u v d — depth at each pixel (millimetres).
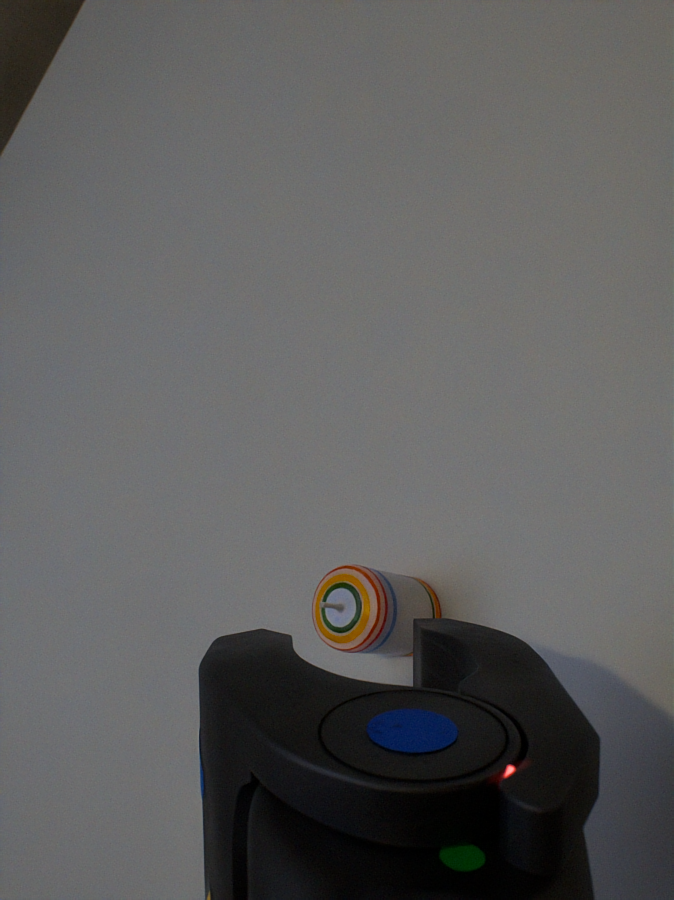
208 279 562
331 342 476
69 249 687
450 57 477
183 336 563
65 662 550
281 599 449
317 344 483
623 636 334
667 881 303
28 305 705
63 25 854
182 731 469
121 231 645
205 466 515
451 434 410
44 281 699
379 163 490
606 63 410
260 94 580
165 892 446
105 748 504
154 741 481
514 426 389
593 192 396
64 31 858
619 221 384
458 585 386
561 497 366
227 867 175
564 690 171
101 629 536
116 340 611
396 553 412
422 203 461
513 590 368
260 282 528
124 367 596
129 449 567
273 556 461
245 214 555
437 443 413
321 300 490
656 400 351
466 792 133
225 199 573
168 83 658
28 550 610
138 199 642
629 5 411
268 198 545
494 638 207
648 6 404
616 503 350
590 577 349
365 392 451
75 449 607
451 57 476
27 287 714
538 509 371
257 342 515
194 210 593
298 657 192
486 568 379
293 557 452
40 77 868
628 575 339
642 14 405
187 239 589
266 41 591
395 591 358
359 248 482
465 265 431
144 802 473
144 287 606
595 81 412
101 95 721
